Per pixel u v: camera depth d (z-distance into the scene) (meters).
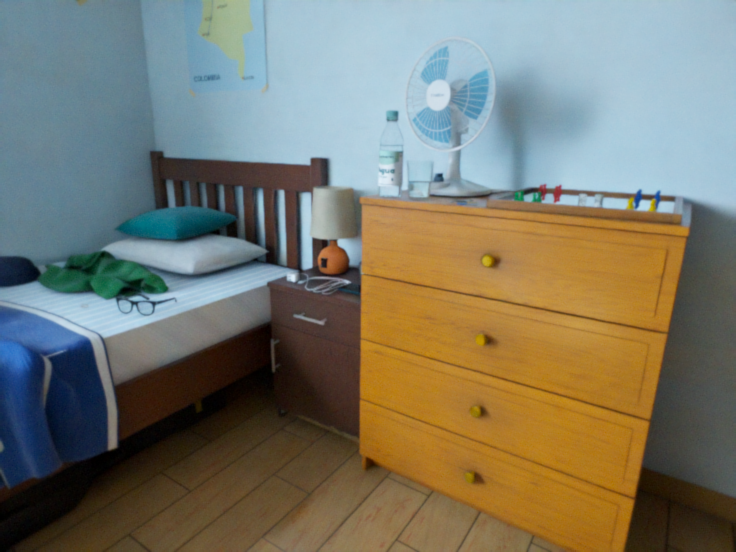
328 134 1.870
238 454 1.644
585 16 1.304
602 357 1.051
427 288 1.263
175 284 1.796
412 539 1.303
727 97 1.176
